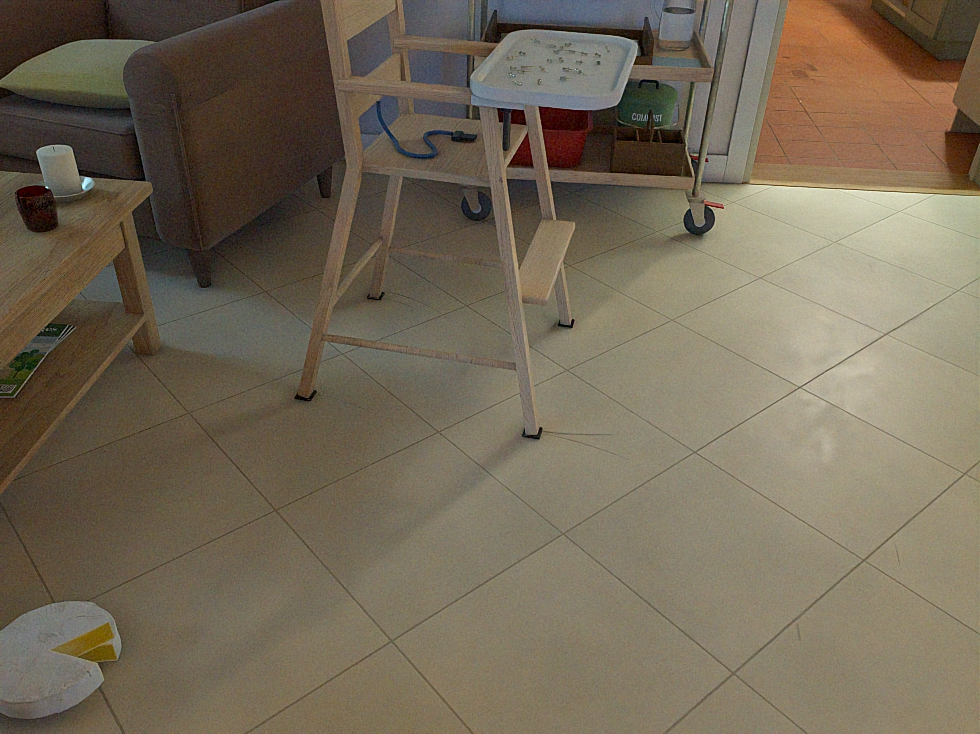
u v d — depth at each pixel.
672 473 1.828
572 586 1.561
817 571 1.612
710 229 2.799
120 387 2.021
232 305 2.348
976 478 1.848
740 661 1.440
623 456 1.869
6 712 1.270
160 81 2.049
